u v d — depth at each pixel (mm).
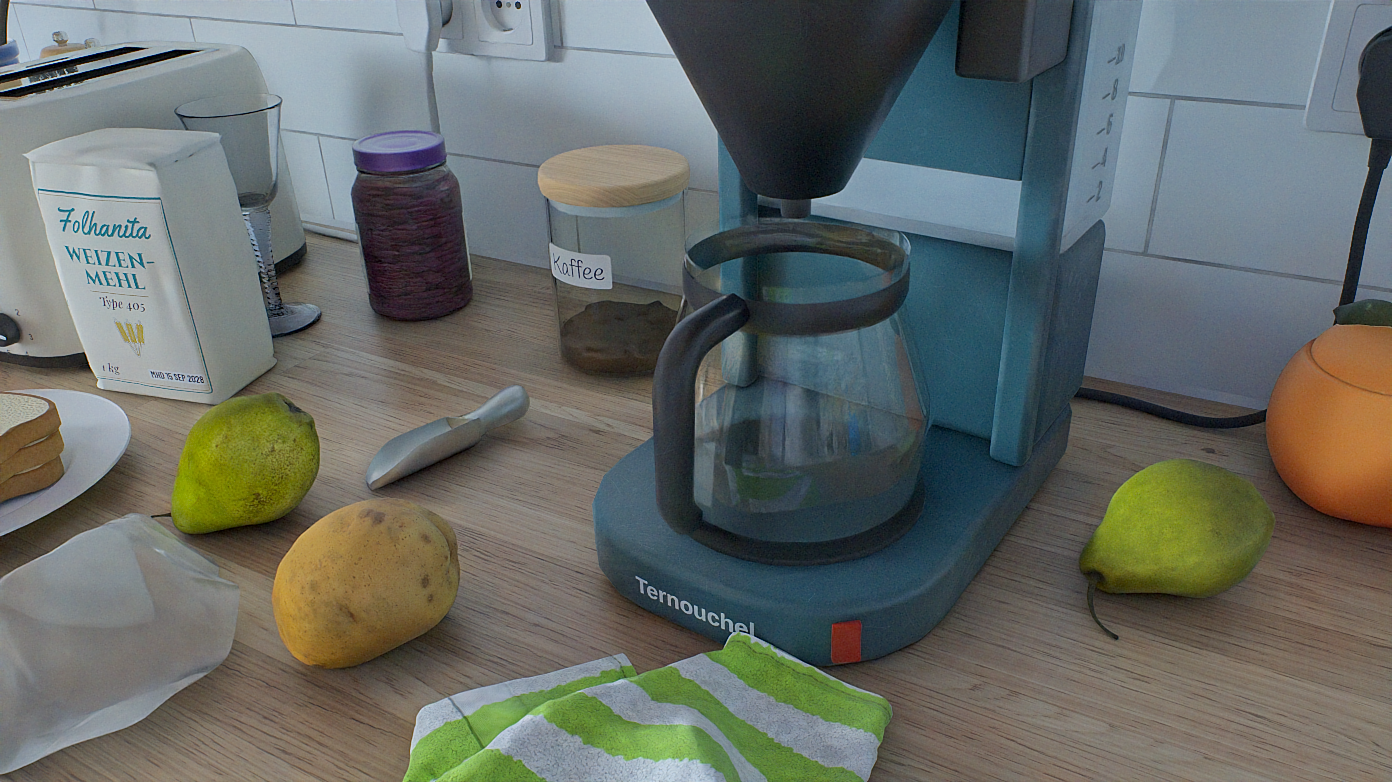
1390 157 571
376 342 818
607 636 514
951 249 548
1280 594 526
